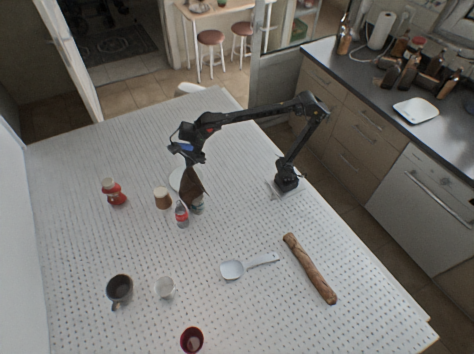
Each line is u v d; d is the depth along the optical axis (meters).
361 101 1.899
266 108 1.130
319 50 2.141
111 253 1.339
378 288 1.245
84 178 1.603
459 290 1.774
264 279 1.266
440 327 1.838
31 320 1.062
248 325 1.158
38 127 2.928
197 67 3.229
